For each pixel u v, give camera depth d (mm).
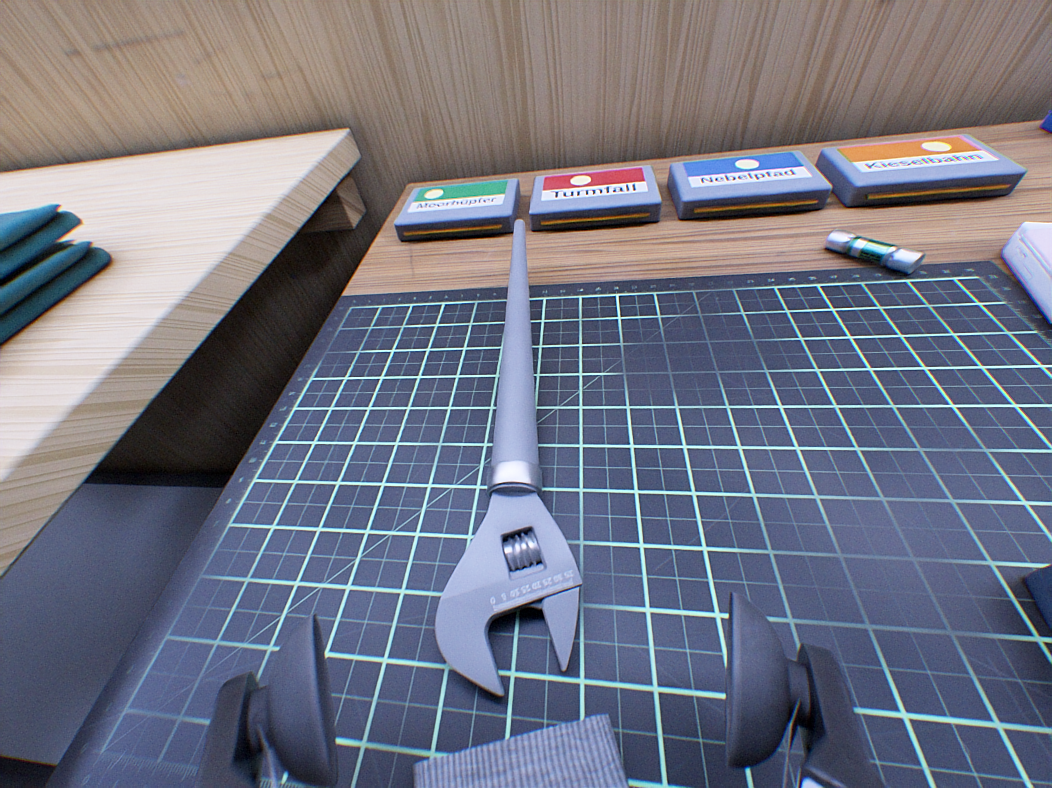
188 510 1046
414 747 142
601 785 124
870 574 158
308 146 419
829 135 413
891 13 344
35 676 834
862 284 262
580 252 334
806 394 214
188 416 955
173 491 1092
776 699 93
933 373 212
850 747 79
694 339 250
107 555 993
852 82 380
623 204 339
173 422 984
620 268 313
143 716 160
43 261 265
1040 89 370
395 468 219
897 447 189
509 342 227
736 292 273
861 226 306
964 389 204
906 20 346
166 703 161
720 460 197
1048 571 141
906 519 169
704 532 176
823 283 267
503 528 173
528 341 230
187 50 413
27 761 793
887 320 240
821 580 159
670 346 249
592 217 347
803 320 249
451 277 336
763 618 106
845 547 165
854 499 176
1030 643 138
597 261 323
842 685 92
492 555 167
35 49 426
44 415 196
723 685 142
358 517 203
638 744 135
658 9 356
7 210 415
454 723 145
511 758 131
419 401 248
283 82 426
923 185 306
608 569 172
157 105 455
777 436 201
